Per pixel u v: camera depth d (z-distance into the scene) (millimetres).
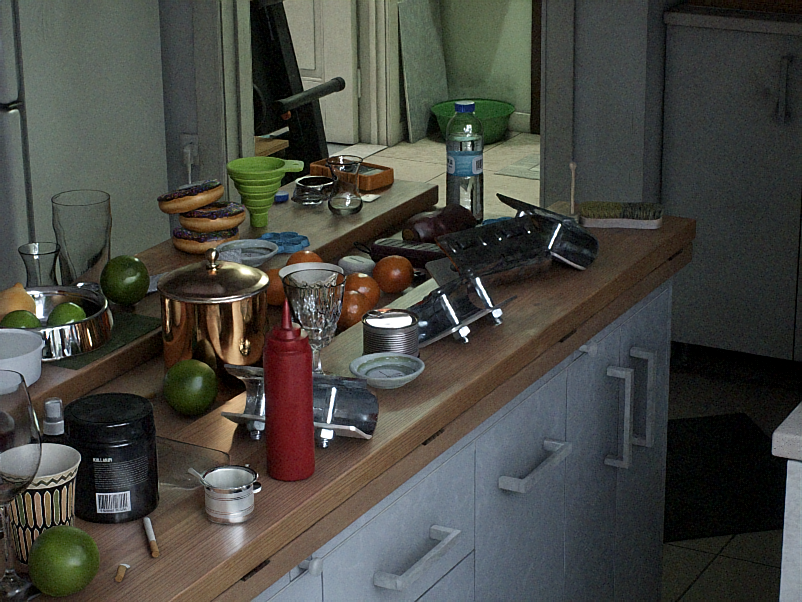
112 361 2649
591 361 2971
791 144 4545
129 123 5005
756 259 4671
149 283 2829
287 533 2174
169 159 5276
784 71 4459
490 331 2721
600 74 4602
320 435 2330
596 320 2891
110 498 2141
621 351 3077
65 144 4787
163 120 5135
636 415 3180
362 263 3047
